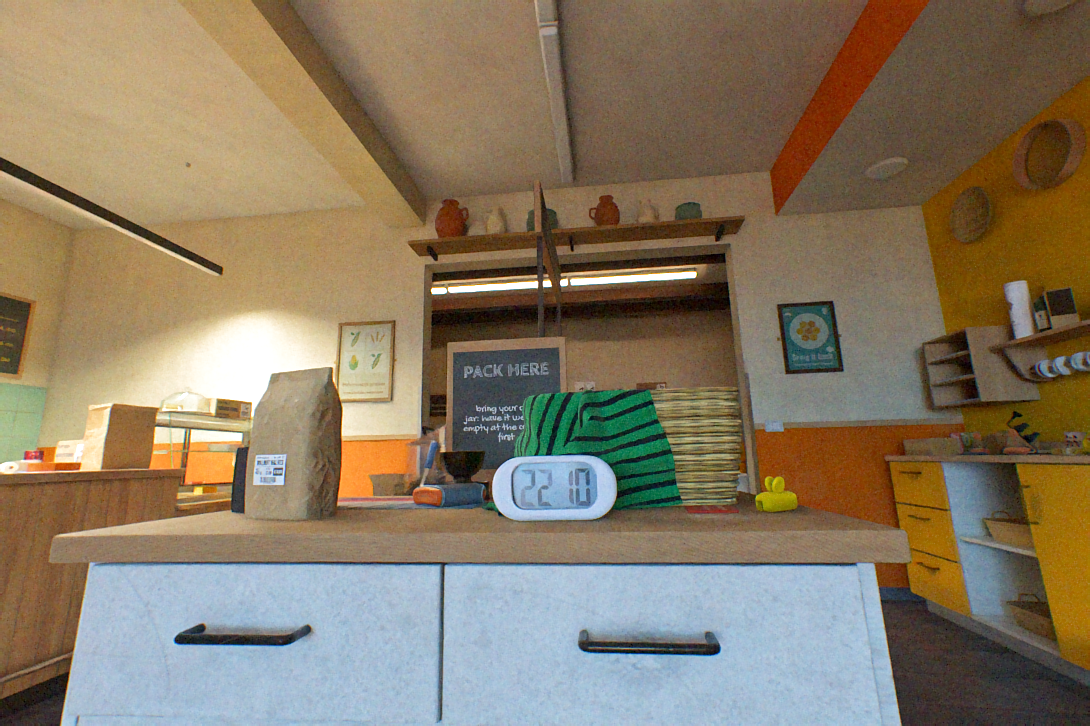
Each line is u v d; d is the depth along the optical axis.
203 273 4.487
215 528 0.611
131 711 0.551
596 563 0.531
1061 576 2.111
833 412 3.594
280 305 4.325
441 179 4.034
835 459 3.531
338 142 3.144
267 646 0.547
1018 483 2.744
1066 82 2.593
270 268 4.410
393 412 4.008
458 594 0.532
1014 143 2.979
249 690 0.540
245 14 2.247
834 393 3.619
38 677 2.128
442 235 4.027
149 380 4.341
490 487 1.109
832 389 3.626
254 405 4.171
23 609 2.081
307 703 0.530
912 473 2.989
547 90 3.084
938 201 3.626
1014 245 3.003
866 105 2.701
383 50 2.759
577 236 3.931
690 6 2.530
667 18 2.596
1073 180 2.638
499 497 0.622
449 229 4.010
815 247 3.845
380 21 2.578
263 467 0.715
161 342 4.400
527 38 2.700
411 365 4.067
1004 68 2.480
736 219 3.701
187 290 4.472
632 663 0.499
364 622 0.539
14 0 2.462
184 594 0.570
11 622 2.041
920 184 3.511
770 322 3.776
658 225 3.771
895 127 2.890
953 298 3.519
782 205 3.783
